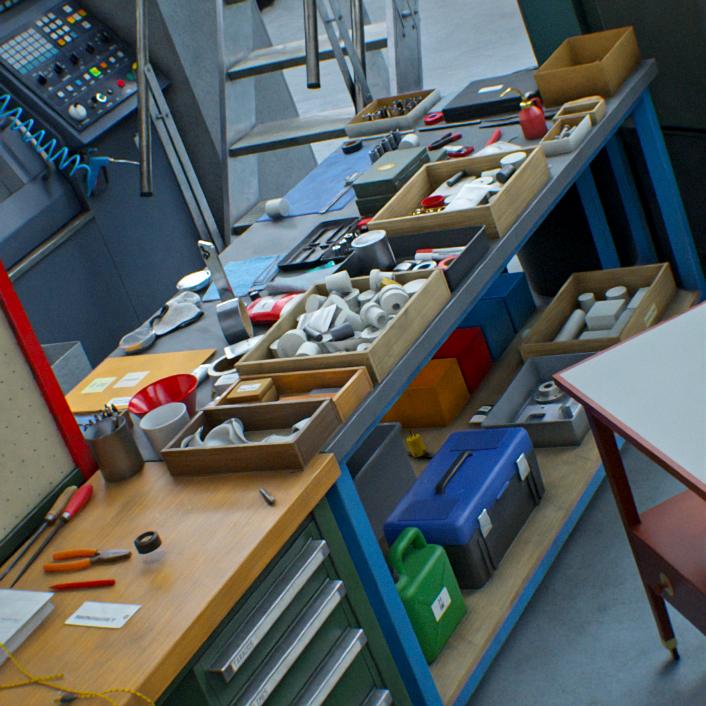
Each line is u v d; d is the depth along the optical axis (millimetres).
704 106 4451
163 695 2558
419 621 3383
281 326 3400
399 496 4048
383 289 3313
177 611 2622
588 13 4830
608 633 3645
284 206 4225
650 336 3262
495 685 3621
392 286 3306
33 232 5380
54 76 5557
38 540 3033
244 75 5688
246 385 3197
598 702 3438
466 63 8339
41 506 3123
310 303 3416
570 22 4880
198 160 6015
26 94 5467
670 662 3472
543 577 3940
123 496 3076
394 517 3659
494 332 4615
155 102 5900
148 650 2544
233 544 2759
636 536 3305
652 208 4927
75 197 5560
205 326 3727
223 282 3742
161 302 5848
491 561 3648
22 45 5565
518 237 3624
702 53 4348
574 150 3923
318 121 5613
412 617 3374
